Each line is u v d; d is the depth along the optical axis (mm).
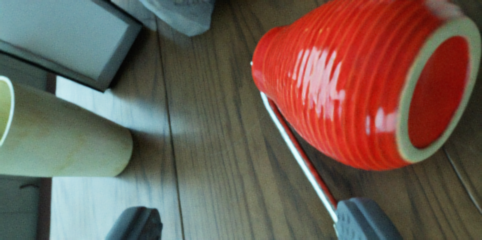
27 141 214
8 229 847
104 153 275
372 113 118
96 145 266
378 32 115
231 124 254
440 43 116
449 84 136
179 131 283
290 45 151
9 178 893
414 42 112
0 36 257
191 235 245
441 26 114
